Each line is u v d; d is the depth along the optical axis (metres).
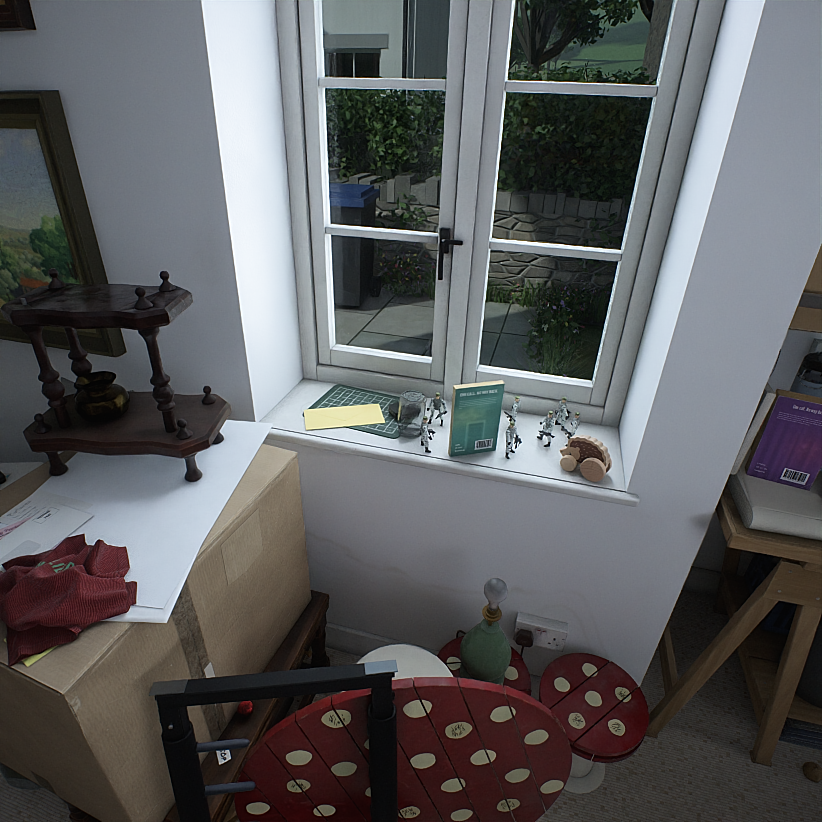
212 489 1.144
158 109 1.120
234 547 1.095
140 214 1.255
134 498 1.111
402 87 1.259
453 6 1.150
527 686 1.455
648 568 1.352
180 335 1.398
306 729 0.999
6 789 1.434
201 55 1.043
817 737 1.561
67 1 1.060
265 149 1.297
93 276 1.327
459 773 1.128
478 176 1.302
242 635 1.199
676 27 1.064
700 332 1.043
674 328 1.053
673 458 1.187
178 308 1.046
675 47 1.080
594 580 1.418
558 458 1.371
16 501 1.093
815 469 1.176
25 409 1.721
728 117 0.893
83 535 0.970
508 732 1.078
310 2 1.219
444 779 1.133
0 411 1.763
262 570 1.228
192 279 1.304
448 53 1.196
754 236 0.938
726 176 0.907
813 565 1.154
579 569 1.414
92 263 1.316
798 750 1.584
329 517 1.574
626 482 1.278
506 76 1.205
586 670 1.463
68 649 0.802
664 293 1.192
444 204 1.360
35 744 0.937
